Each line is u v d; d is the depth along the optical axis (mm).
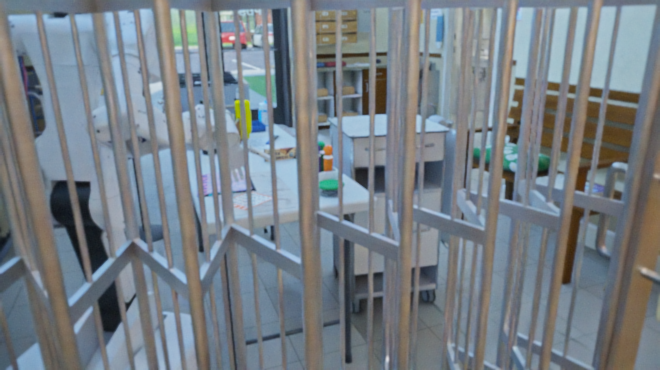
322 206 1619
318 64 6132
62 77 1240
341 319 773
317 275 796
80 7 541
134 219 668
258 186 1820
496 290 2486
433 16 6095
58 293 488
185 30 518
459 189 848
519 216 774
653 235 774
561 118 815
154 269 628
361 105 6443
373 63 604
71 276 2707
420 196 758
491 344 2071
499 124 624
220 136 675
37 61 1241
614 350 835
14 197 559
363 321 2248
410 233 621
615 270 799
